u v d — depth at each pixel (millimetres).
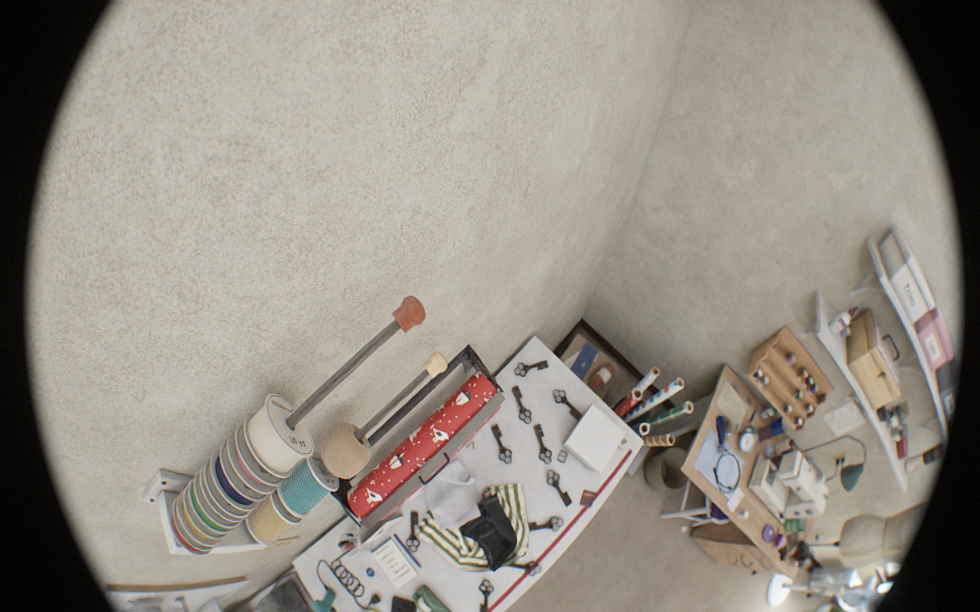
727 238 842
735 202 741
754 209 685
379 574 624
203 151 105
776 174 549
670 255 1130
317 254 241
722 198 780
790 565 484
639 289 1411
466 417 624
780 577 779
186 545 117
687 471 879
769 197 612
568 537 697
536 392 947
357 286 308
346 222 248
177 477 162
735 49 433
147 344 112
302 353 289
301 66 129
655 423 1204
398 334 429
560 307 1215
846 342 434
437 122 256
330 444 333
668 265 1169
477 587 621
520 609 1119
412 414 667
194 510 136
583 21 282
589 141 518
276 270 210
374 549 664
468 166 330
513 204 458
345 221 246
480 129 304
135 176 64
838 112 249
